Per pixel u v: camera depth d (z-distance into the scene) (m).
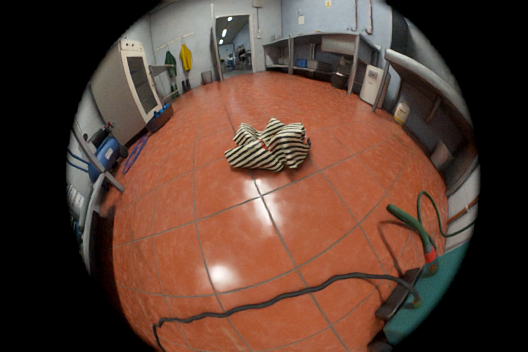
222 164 0.386
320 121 0.554
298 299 0.161
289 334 0.099
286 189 0.324
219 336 0.079
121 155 0.448
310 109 0.650
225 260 0.216
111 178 0.221
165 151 0.471
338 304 0.136
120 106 0.308
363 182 0.328
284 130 0.301
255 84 1.205
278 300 0.156
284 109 0.639
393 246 0.189
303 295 0.166
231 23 2.153
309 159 0.389
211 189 0.328
